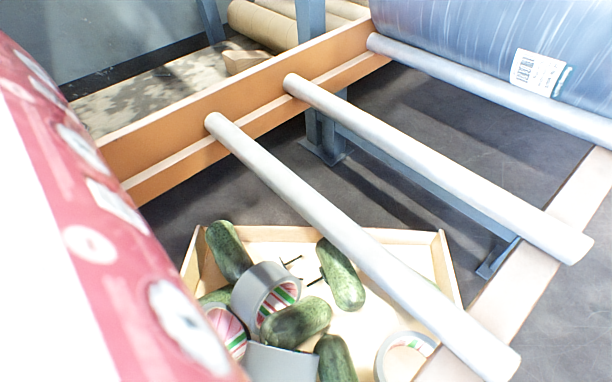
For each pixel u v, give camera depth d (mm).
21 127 128
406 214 631
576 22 334
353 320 499
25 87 172
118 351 70
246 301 415
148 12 810
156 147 424
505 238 478
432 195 659
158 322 89
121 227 123
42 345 59
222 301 480
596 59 339
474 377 252
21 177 99
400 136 399
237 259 469
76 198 112
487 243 579
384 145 408
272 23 755
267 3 859
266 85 495
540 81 406
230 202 675
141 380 68
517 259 317
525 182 669
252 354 369
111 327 74
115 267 95
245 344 440
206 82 743
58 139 146
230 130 424
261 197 680
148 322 86
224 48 856
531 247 325
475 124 802
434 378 253
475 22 408
